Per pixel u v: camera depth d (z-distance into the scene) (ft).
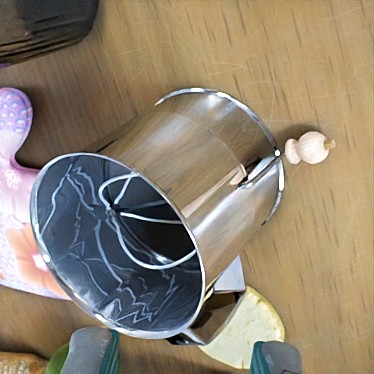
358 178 1.023
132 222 1.213
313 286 1.188
